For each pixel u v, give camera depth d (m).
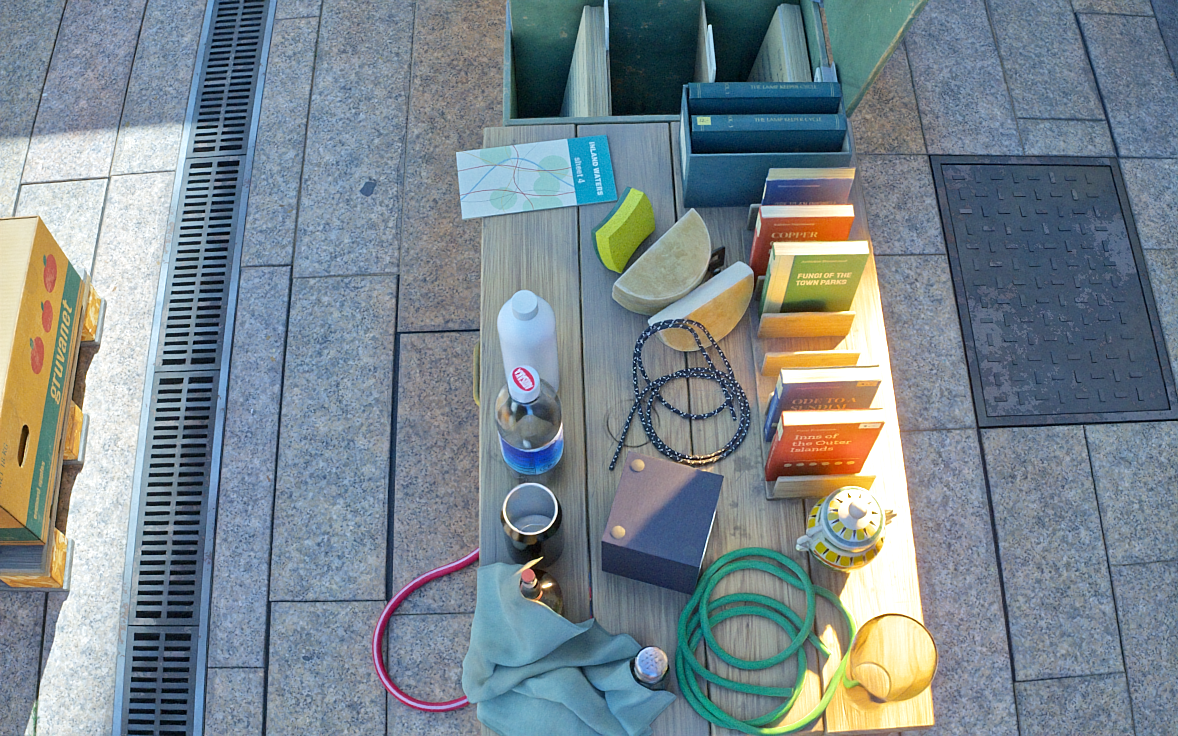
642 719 1.345
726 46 1.983
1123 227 2.531
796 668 1.374
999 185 2.566
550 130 1.671
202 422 2.312
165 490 2.253
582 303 1.563
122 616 2.149
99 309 2.386
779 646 1.385
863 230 1.613
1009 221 2.529
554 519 1.319
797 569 1.409
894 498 1.460
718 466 1.474
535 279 1.574
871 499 1.335
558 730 1.325
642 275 1.486
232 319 2.403
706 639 1.373
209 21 2.725
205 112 2.618
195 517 2.233
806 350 1.530
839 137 1.542
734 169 1.546
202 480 2.263
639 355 1.491
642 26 1.932
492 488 1.458
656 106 2.120
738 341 1.542
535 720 1.331
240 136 2.588
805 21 1.856
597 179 1.635
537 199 1.621
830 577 1.419
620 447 1.476
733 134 1.531
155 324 2.396
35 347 2.020
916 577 1.420
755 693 1.356
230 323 2.399
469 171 1.638
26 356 1.984
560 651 1.349
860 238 1.608
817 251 1.403
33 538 2.012
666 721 1.348
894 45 1.564
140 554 2.200
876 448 1.486
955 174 2.575
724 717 1.334
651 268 1.489
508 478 1.463
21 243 2.019
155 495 2.333
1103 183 2.577
